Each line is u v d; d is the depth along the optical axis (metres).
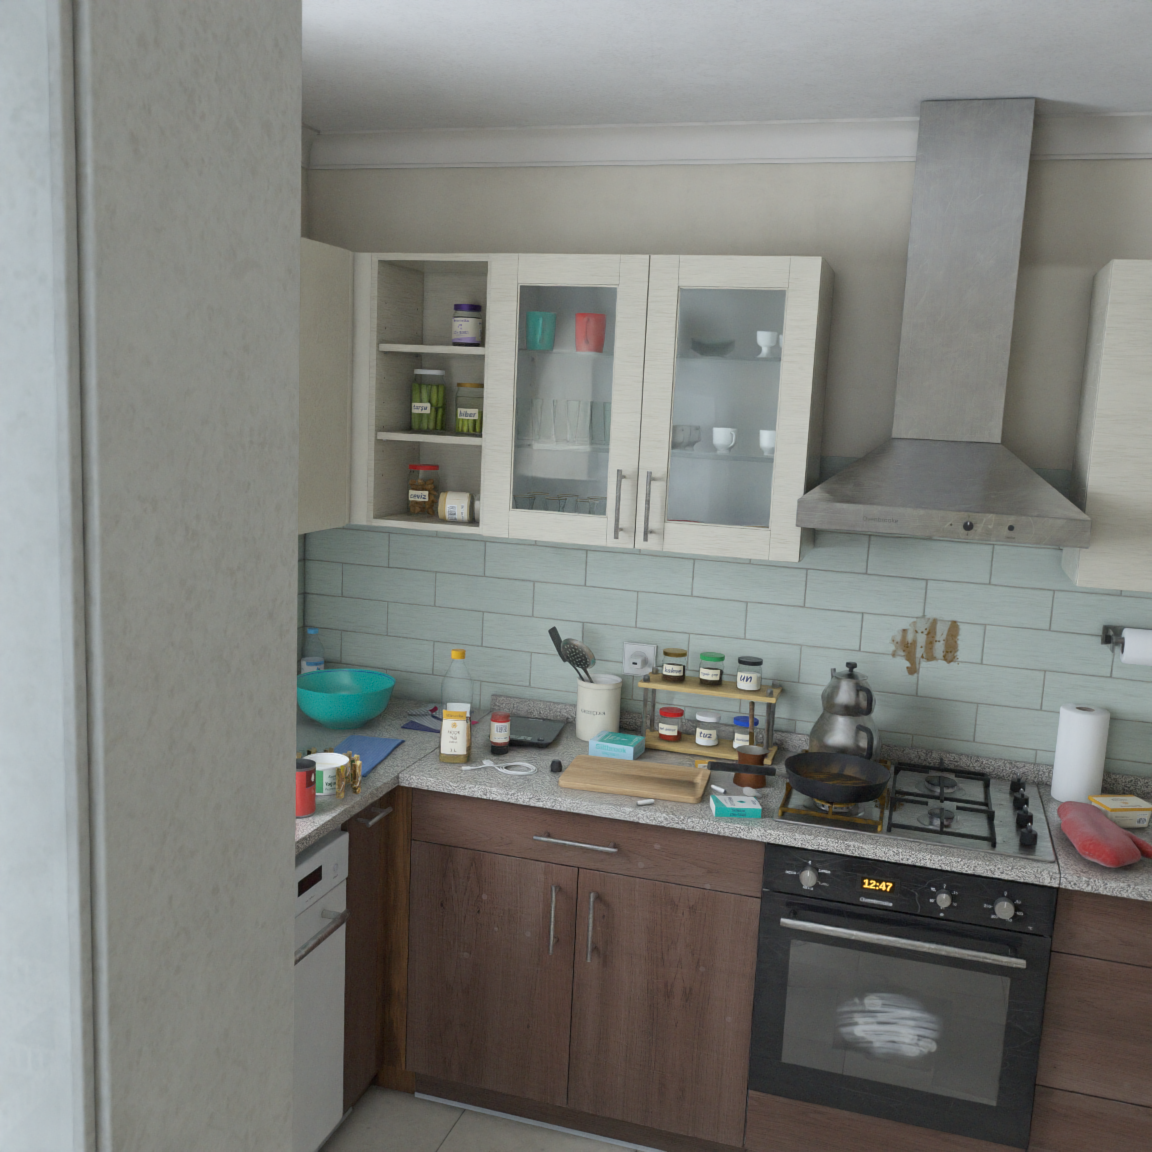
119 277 0.282
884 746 3.006
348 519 3.059
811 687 3.064
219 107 0.316
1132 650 2.690
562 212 3.091
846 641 3.021
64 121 0.265
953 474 2.543
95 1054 0.305
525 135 3.046
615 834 2.657
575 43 2.279
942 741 2.982
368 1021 2.817
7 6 0.270
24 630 0.293
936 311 2.621
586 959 2.675
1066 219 2.735
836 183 2.876
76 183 0.271
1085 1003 2.397
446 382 3.233
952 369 2.627
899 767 2.831
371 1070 2.859
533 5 2.067
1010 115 2.523
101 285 0.276
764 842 2.555
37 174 0.274
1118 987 2.373
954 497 2.475
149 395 0.297
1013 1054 2.427
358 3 2.101
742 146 2.917
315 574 3.460
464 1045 2.851
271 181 0.345
